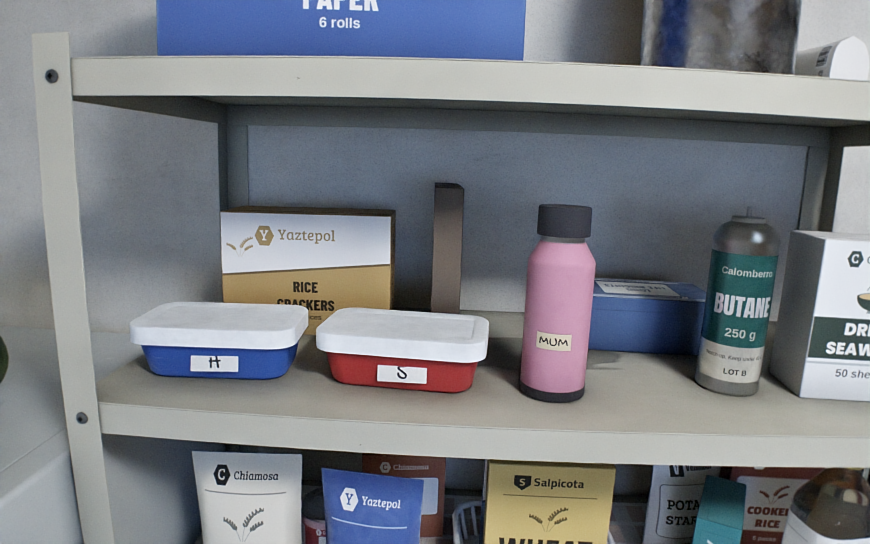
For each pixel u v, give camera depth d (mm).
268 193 853
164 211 865
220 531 608
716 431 477
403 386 547
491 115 809
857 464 472
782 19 516
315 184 847
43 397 624
